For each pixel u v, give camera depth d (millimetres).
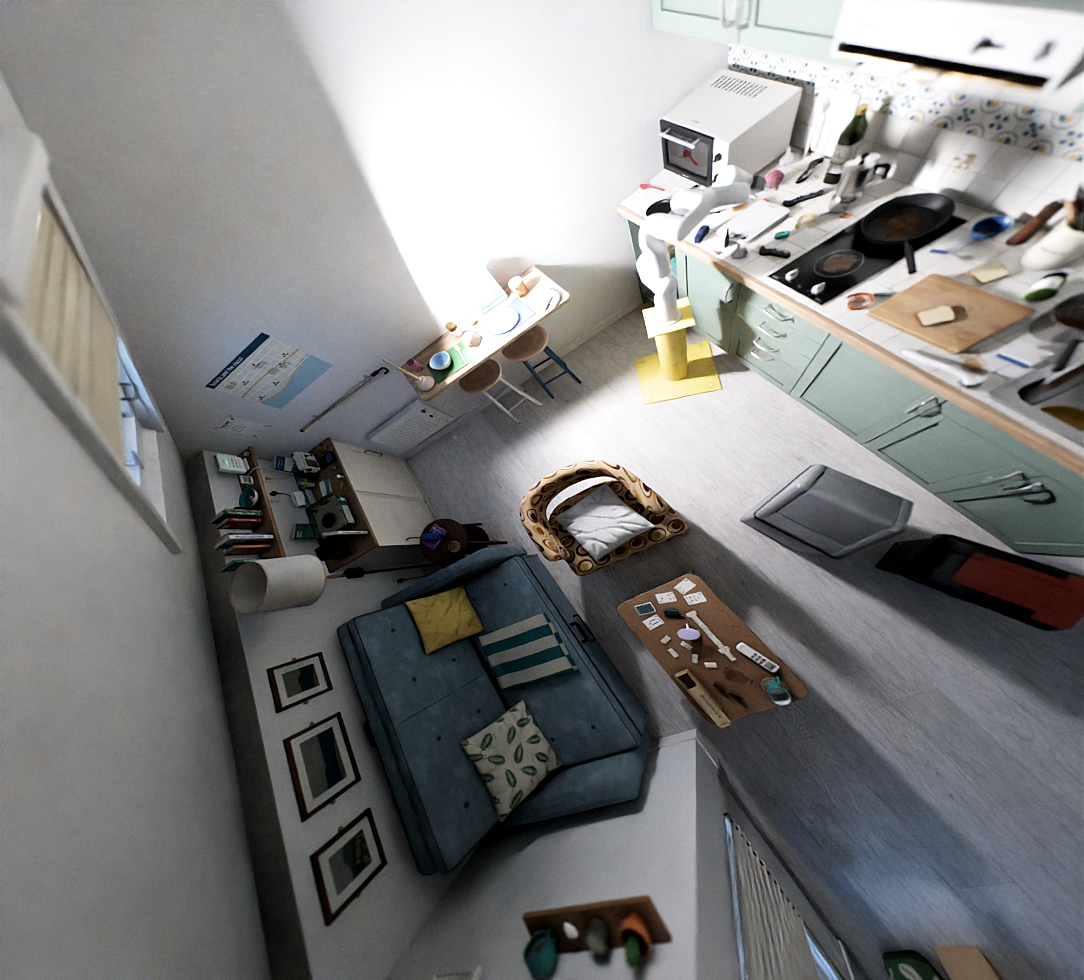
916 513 1743
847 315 1287
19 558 478
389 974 1241
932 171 1215
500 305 2004
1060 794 1388
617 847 1360
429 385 2063
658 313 1717
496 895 1386
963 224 1197
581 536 1898
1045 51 632
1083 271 1054
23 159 726
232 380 1875
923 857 1498
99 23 866
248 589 1657
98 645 625
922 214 1248
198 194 1200
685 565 2126
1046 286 1035
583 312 2477
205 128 1078
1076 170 976
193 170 1146
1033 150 1010
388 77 1132
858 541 1252
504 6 1095
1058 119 935
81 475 733
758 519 1499
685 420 2312
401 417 2613
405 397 2540
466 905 1402
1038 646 1492
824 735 1708
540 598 2041
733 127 1371
